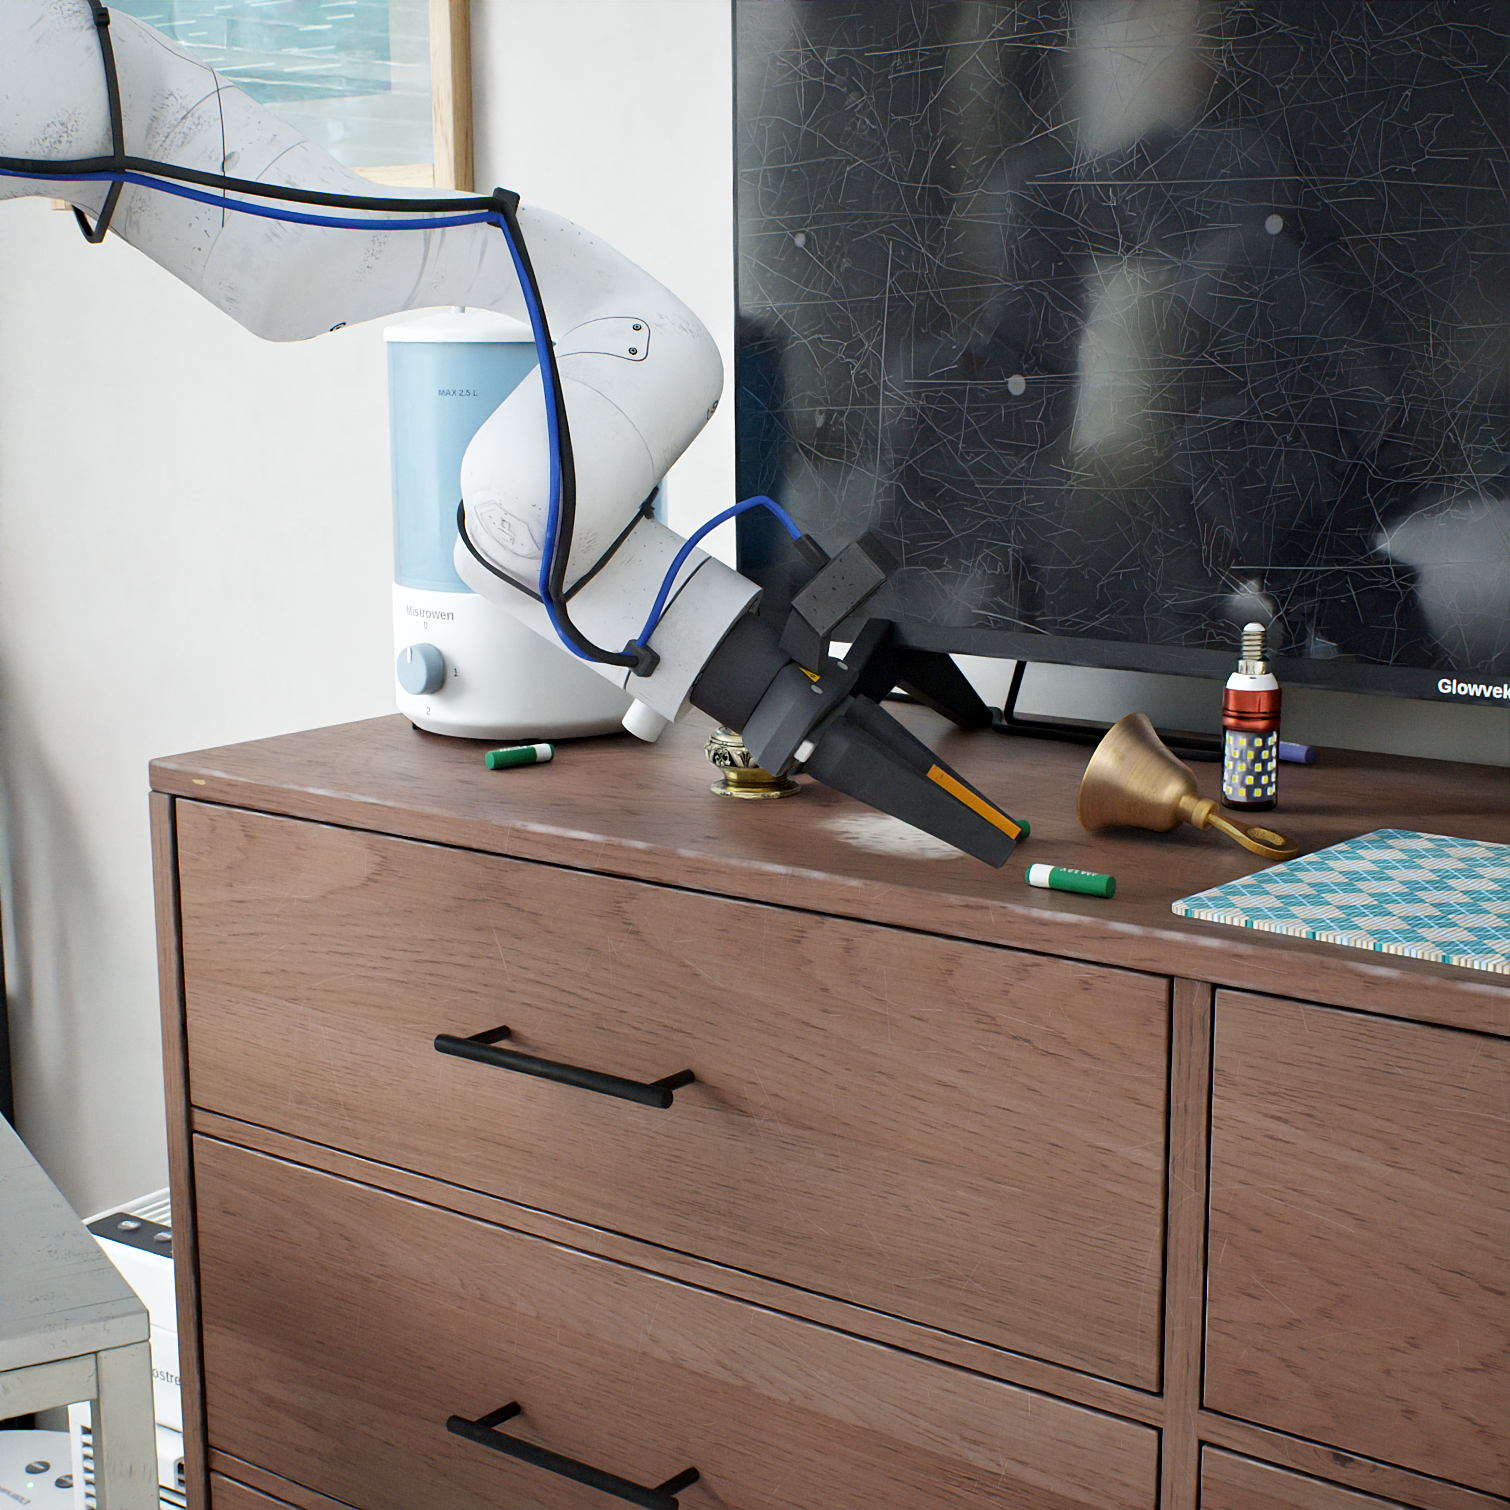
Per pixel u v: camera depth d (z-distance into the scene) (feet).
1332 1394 3.416
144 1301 5.938
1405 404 4.092
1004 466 4.593
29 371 7.380
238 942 4.753
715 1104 4.049
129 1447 3.703
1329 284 4.143
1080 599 4.534
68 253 7.182
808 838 4.073
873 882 3.773
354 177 3.519
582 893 4.164
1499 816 4.205
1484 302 3.983
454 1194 4.482
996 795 4.413
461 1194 4.471
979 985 3.684
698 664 3.639
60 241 7.197
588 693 4.887
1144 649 4.469
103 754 7.437
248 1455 4.979
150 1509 3.735
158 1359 5.941
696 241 5.741
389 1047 4.527
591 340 3.539
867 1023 3.826
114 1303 3.704
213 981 4.819
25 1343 3.600
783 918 3.899
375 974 4.521
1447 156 3.985
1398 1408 3.356
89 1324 3.642
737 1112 4.021
